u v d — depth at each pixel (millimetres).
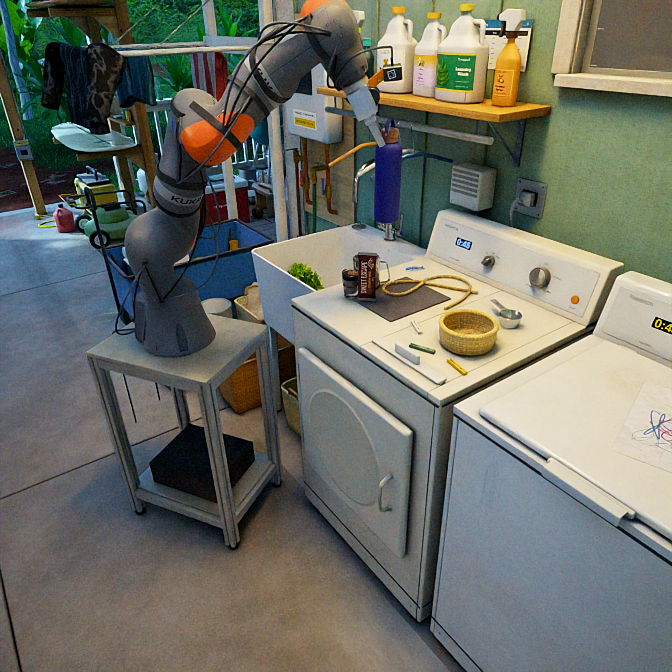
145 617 1829
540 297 1710
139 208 5769
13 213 5695
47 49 2819
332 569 1975
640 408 1226
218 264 3202
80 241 4941
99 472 2418
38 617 1836
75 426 2694
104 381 1874
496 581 1367
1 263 4525
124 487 2338
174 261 1688
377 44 2205
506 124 1841
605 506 991
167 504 2080
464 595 1508
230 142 1361
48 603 1879
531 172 1820
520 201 1821
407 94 1988
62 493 2314
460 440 1309
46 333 3500
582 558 1105
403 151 1987
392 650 1720
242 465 2156
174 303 1732
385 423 1485
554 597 1210
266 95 1343
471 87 1721
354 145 2524
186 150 1380
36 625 1811
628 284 1479
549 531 1158
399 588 1800
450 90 1764
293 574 1960
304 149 2768
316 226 3032
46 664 1701
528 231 1903
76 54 2527
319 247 2536
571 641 1209
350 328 1614
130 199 5194
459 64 1706
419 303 1735
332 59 1287
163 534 2122
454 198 2021
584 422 1189
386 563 1821
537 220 1859
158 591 1911
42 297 3956
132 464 2089
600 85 1522
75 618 1830
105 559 2028
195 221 1647
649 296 1437
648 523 969
